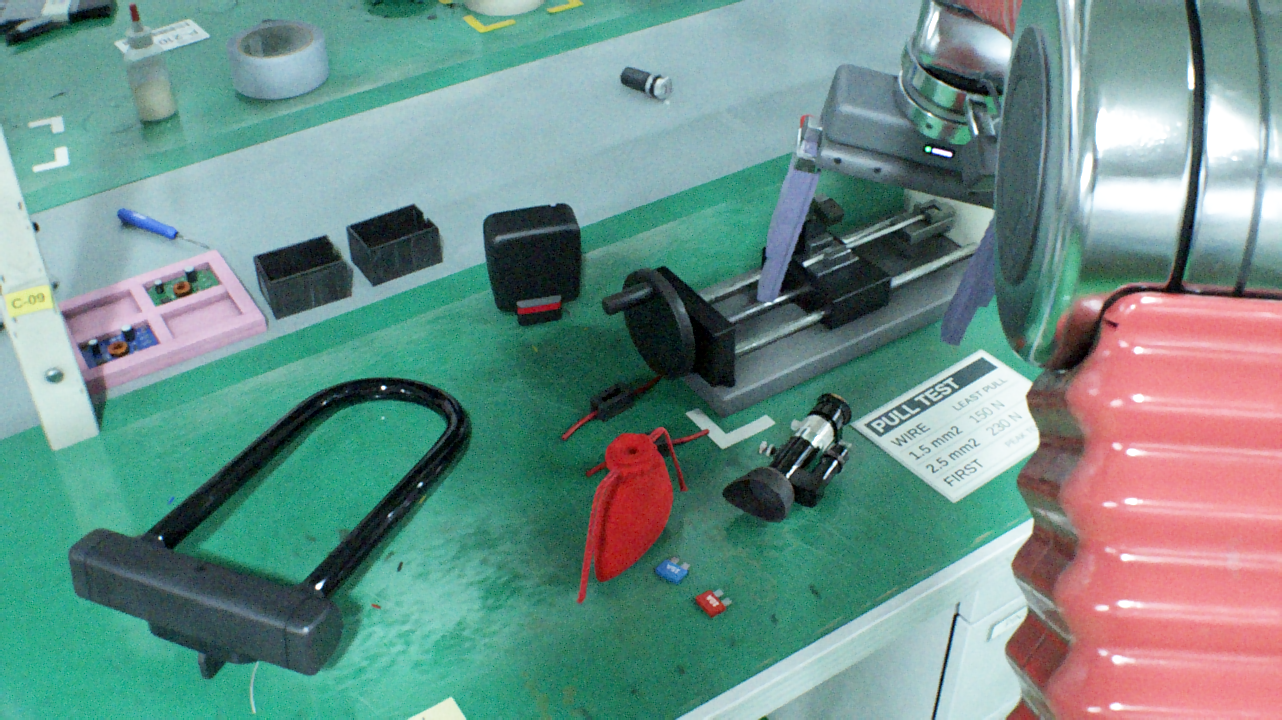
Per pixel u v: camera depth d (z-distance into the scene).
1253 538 0.297
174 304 1.175
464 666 0.886
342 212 1.318
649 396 1.100
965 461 1.037
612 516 0.902
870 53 1.587
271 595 0.822
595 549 0.920
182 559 0.846
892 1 1.703
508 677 0.879
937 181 0.793
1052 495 0.318
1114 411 0.300
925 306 1.159
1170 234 0.293
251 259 1.256
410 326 1.173
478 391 1.105
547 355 1.142
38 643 0.895
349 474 1.028
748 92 1.510
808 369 1.106
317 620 0.808
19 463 1.035
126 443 1.055
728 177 1.365
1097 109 0.290
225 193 1.347
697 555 0.964
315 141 1.428
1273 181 0.287
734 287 1.151
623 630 0.910
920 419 1.075
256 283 1.226
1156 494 0.297
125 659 0.886
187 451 1.048
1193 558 0.300
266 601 0.817
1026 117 0.330
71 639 0.899
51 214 1.319
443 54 1.584
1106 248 0.296
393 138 1.431
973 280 0.862
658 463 0.901
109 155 1.407
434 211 1.319
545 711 0.858
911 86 0.758
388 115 1.471
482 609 0.924
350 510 0.998
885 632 0.929
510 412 1.085
